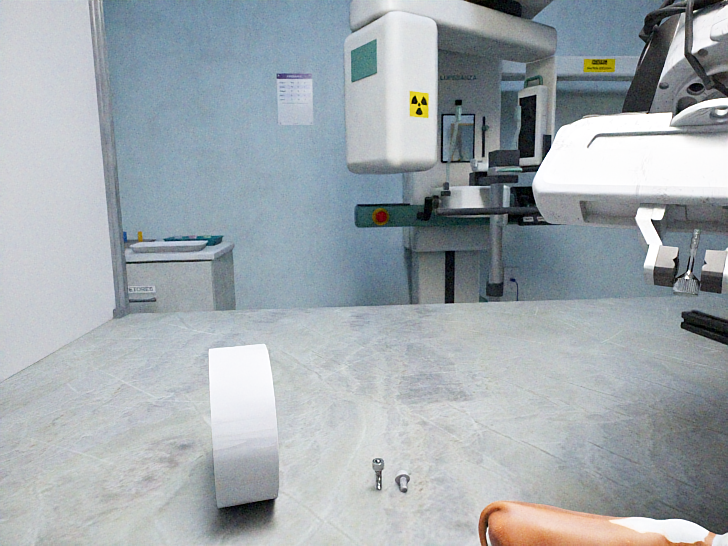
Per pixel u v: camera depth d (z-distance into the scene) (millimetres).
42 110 782
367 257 2254
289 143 2155
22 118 729
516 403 569
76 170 885
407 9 1229
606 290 2366
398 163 1246
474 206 1608
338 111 2152
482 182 1543
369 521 366
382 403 575
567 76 2018
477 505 383
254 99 2118
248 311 1060
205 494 403
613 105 2241
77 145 891
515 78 2034
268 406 351
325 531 356
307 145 2162
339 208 2212
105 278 990
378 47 1233
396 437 493
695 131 310
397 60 1203
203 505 389
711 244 2373
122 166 2116
